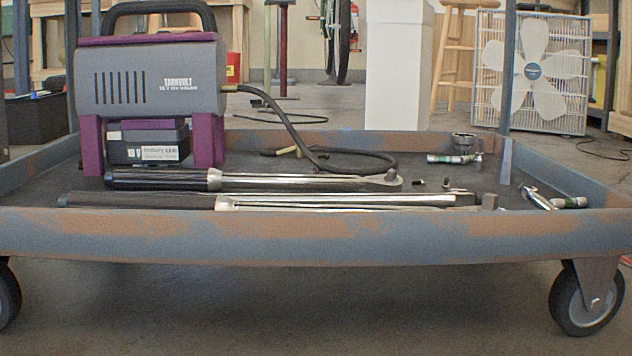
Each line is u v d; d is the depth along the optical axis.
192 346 0.509
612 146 1.777
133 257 0.415
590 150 1.671
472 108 2.075
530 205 0.556
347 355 0.501
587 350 0.482
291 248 0.417
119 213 0.407
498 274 0.687
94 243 0.411
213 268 0.705
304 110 2.585
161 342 0.512
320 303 0.611
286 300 0.618
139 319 0.556
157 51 0.633
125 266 0.698
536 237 0.422
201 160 0.664
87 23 4.742
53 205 0.530
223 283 0.659
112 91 0.640
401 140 0.852
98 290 0.620
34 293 0.595
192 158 0.781
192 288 0.641
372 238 0.417
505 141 0.638
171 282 0.656
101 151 0.666
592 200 0.535
